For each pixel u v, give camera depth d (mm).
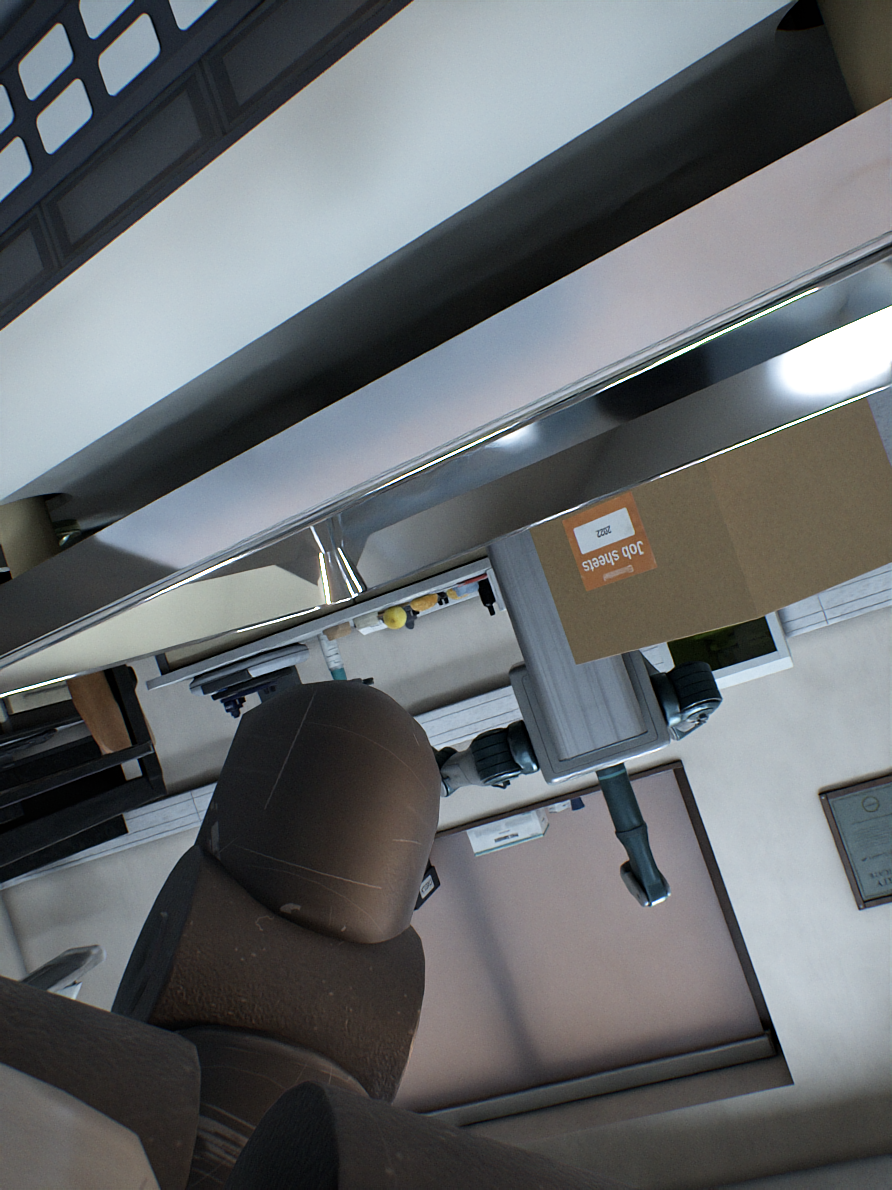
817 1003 3317
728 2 142
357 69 166
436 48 158
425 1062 3889
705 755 3355
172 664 3071
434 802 130
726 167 212
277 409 277
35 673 334
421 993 119
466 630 3517
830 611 3184
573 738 2187
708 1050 3616
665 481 996
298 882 117
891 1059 3274
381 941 121
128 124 194
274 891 117
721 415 340
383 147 168
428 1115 3867
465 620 3515
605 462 364
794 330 288
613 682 2181
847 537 1032
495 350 175
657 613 1044
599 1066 3735
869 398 1320
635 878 2386
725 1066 3602
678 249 156
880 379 315
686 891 3628
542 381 168
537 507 383
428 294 227
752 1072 3510
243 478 210
